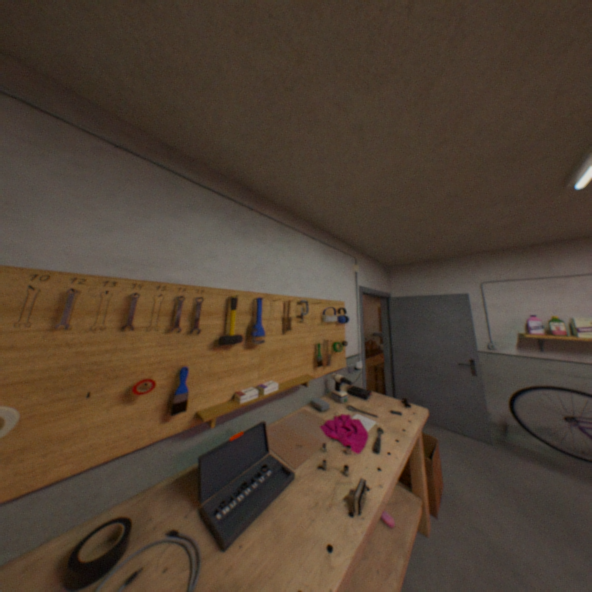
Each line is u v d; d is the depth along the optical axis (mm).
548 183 1070
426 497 1139
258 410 1022
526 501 1301
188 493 649
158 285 735
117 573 449
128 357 648
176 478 706
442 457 1692
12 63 565
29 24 499
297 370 1226
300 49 539
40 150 584
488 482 1445
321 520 570
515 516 1203
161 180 816
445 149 859
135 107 699
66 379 546
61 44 536
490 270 2203
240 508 597
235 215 1065
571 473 1538
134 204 738
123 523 524
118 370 626
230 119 738
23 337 503
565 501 1305
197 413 770
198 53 551
